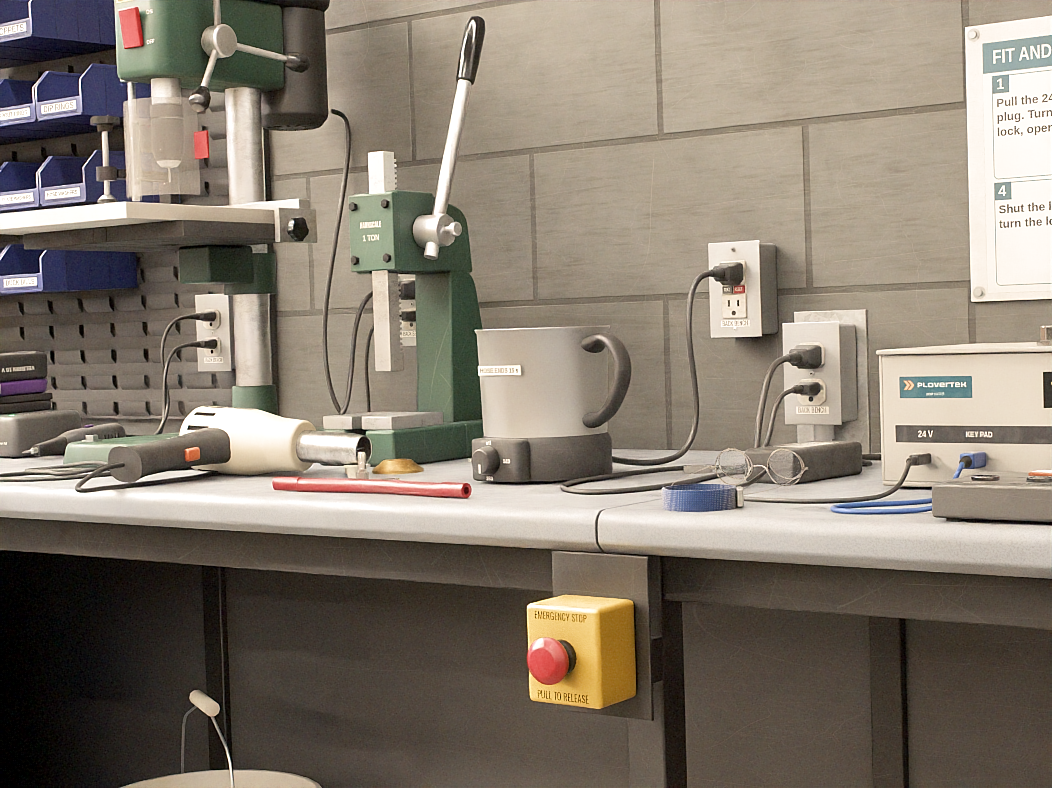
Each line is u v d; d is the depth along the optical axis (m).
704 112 2.171
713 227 2.171
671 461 1.989
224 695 2.638
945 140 1.988
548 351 1.787
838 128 2.065
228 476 2.022
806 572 1.478
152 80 2.255
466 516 1.597
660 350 2.225
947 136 1.987
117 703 2.798
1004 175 1.944
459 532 1.602
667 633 1.570
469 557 1.691
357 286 2.521
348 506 1.684
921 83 2.002
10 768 2.967
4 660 2.963
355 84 2.504
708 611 2.145
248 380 2.372
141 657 2.759
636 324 2.245
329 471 2.048
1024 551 1.290
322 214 2.554
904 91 2.014
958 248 1.986
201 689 2.682
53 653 2.886
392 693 2.454
